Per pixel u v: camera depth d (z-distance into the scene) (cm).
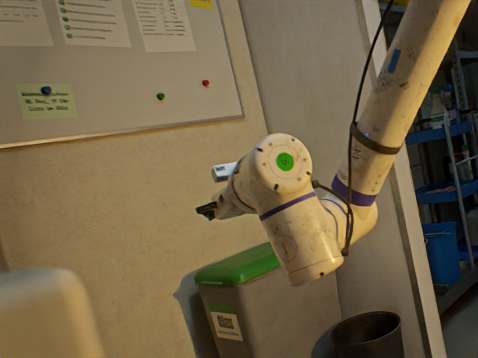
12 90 134.0
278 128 203.6
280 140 72.9
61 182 142.4
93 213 148.7
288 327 167.0
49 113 140.7
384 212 178.4
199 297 174.9
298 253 72.0
